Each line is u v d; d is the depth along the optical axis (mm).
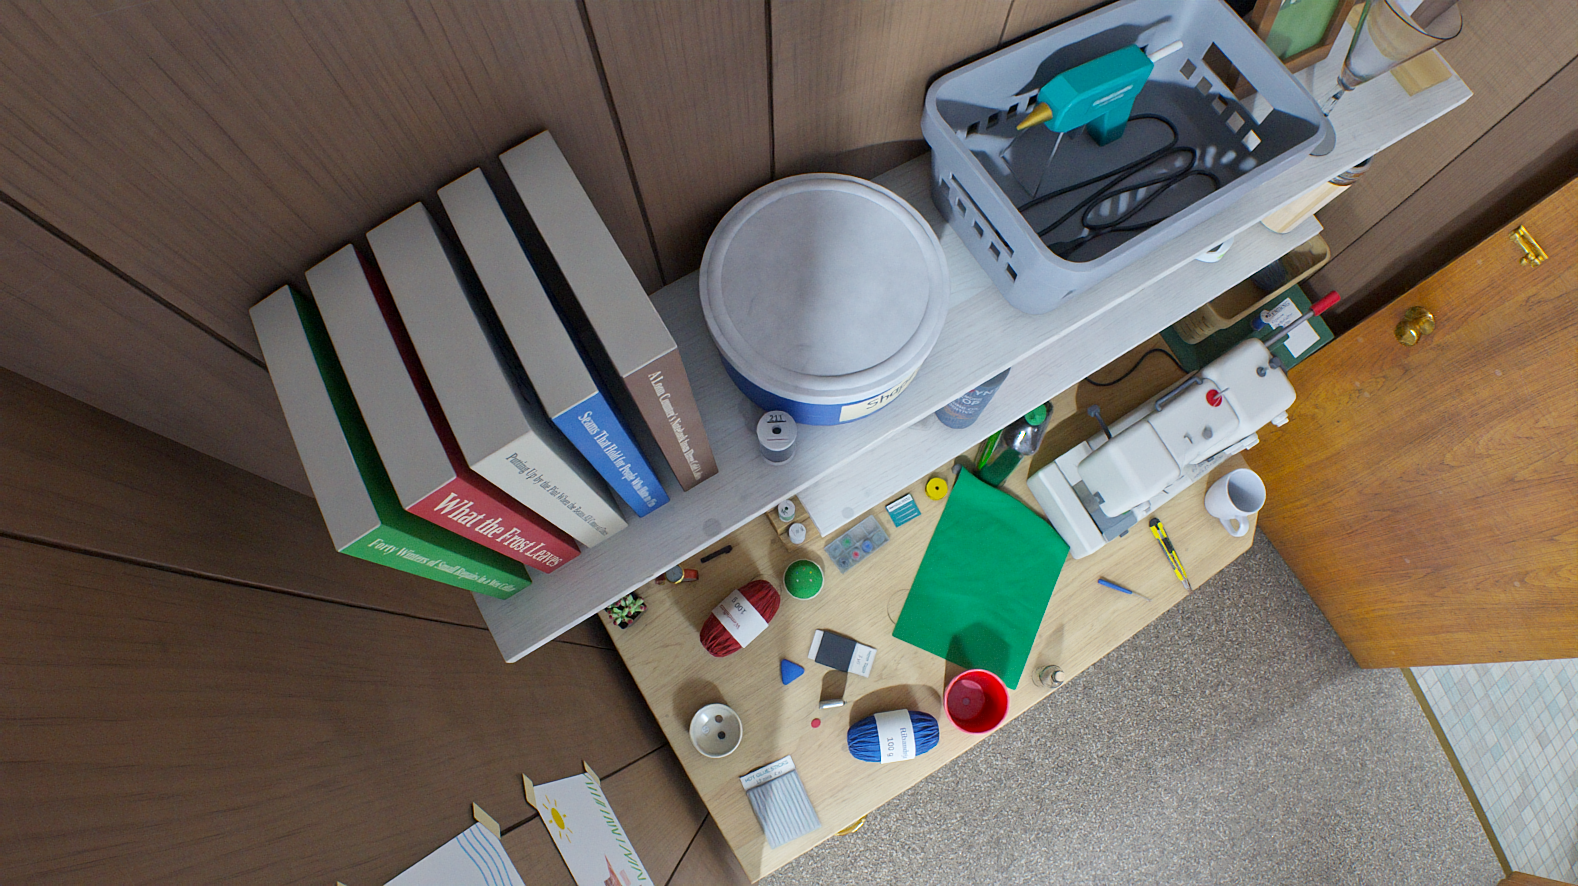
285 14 244
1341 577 1882
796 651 1314
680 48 381
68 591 274
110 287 295
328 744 416
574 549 540
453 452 355
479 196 366
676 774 1330
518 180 367
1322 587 1980
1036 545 1345
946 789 1971
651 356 348
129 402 360
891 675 1305
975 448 1383
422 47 295
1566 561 1208
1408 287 1358
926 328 510
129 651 295
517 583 532
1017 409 894
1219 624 2051
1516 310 1057
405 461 339
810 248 524
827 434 575
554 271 500
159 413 382
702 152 473
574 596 552
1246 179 499
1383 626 1826
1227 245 907
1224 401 1097
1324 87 649
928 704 1296
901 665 1309
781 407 551
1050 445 1385
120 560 320
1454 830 1919
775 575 1339
